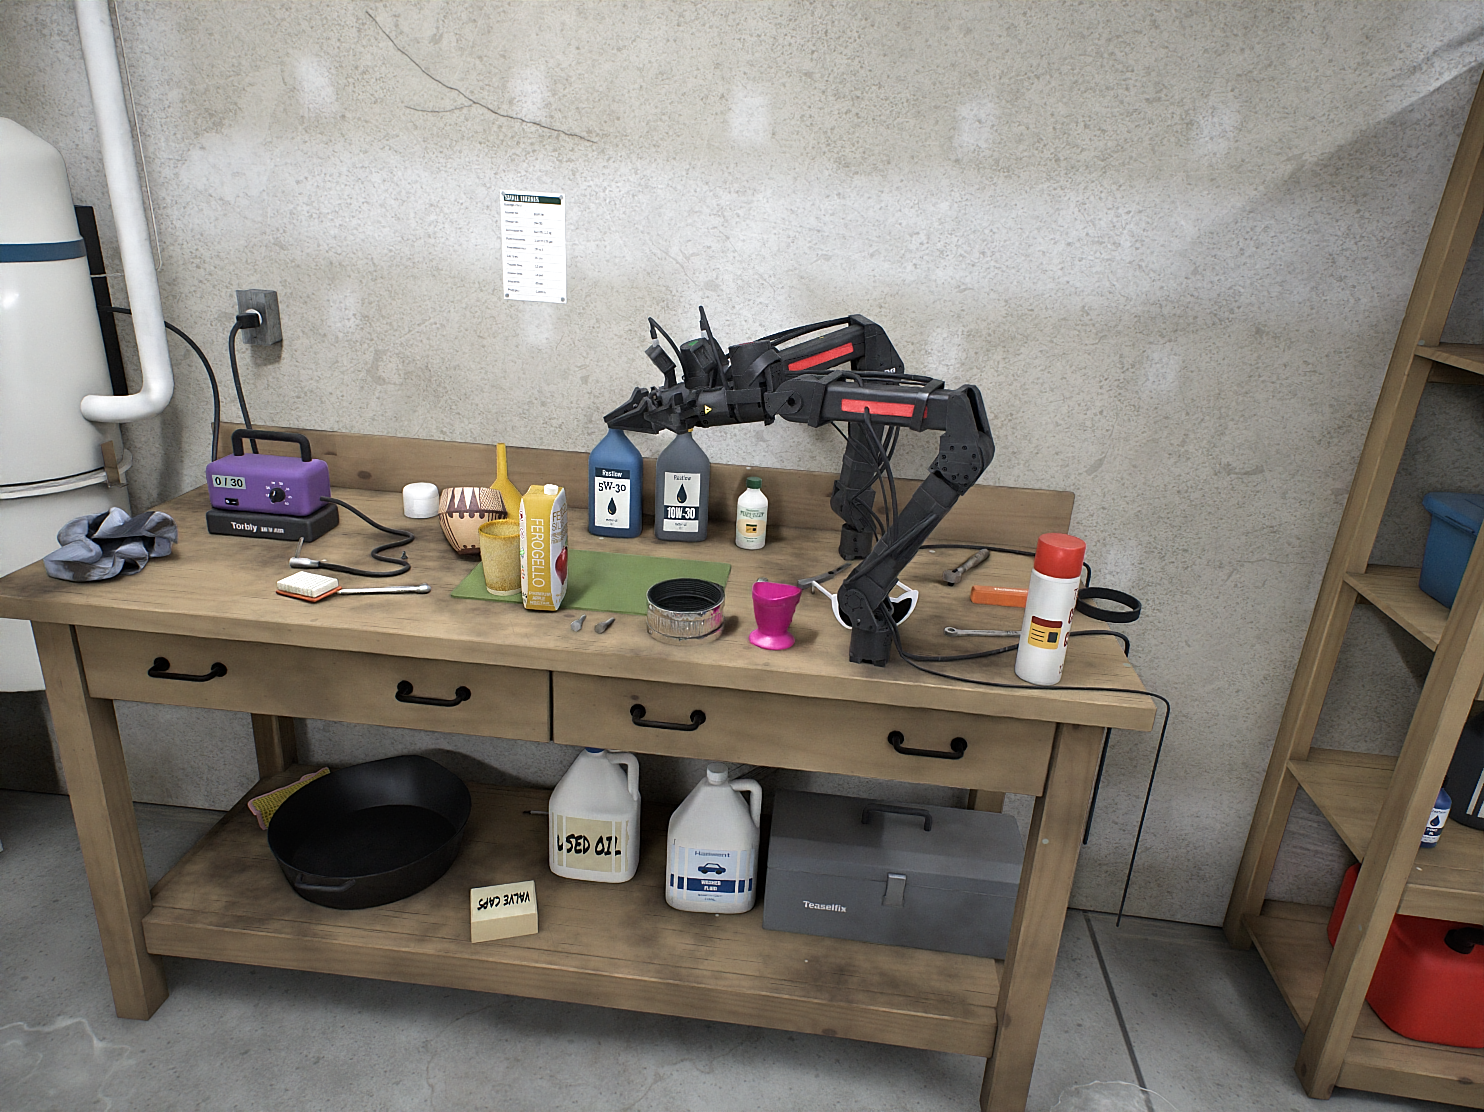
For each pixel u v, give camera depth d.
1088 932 2.237
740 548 1.886
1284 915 2.185
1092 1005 2.040
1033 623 1.406
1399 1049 1.866
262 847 2.031
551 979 1.779
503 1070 1.820
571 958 1.789
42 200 1.742
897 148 1.768
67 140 1.928
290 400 2.070
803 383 1.362
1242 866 2.196
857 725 1.504
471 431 2.050
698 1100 1.782
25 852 2.312
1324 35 1.642
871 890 1.820
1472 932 1.807
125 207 1.817
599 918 1.885
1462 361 1.602
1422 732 1.614
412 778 2.179
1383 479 1.817
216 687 1.608
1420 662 2.005
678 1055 1.868
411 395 2.036
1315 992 1.981
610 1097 1.779
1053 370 1.876
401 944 1.801
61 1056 1.815
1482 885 1.698
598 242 1.884
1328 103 1.675
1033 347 1.865
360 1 1.781
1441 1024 1.861
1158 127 1.713
